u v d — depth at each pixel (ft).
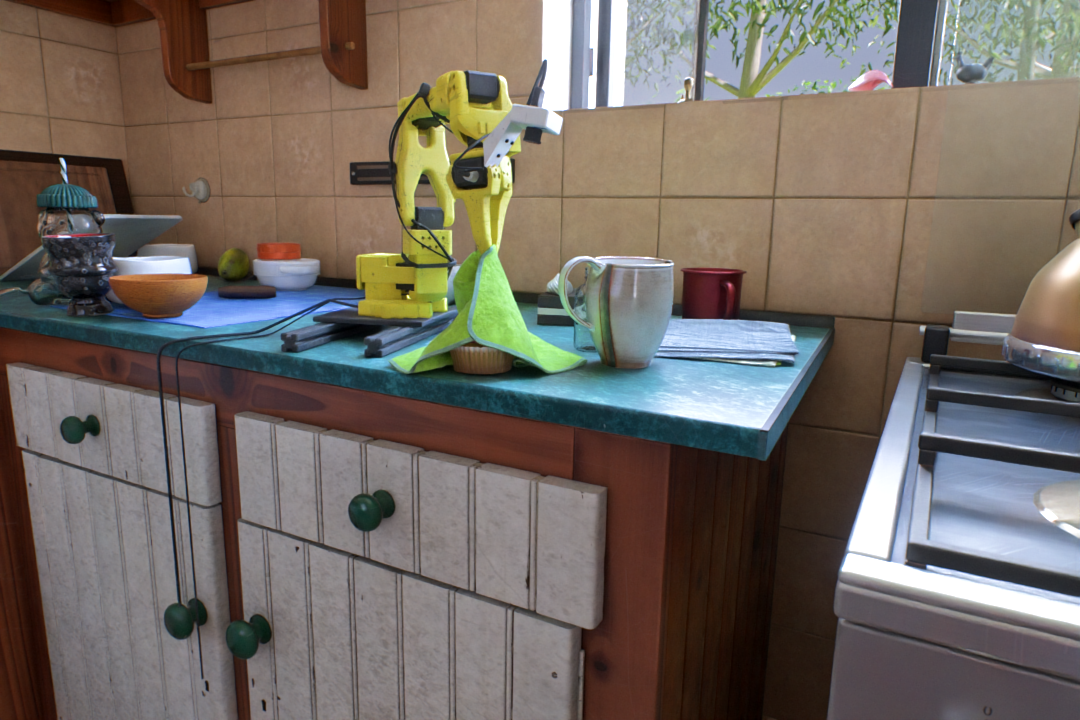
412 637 2.381
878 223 3.193
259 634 2.735
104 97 5.559
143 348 2.813
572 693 2.115
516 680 2.190
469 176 2.132
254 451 2.627
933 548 1.157
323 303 2.954
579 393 1.979
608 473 1.994
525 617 2.133
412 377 2.164
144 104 5.555
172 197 5.573
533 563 2.089
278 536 2.640
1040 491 1.520
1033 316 2.251
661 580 1.968
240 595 2.929
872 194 3.185
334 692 2.629
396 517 2.327
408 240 2.695
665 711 2.146
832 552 3.529
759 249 3.464
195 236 5.513
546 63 2.043
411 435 2.331
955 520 1.379
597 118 3.759
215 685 3.005
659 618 1.991
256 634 2.686
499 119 2.228
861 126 3.163
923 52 3.284
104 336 2.933
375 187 4.565
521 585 2.122
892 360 3.256
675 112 3.553
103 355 3.136
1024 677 1.057
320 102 4.675
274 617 2.731
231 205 5.256
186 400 2.840
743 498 2.784
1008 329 2.751
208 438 2.793
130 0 5.340
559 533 2.024
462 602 2.247
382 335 2.505
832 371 3.391
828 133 3.232
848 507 3.457
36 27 5.102
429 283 2.736
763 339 2.699
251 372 2.669
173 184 5.540
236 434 2.664
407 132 2.644
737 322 2.896
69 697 3.678
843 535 3.490
